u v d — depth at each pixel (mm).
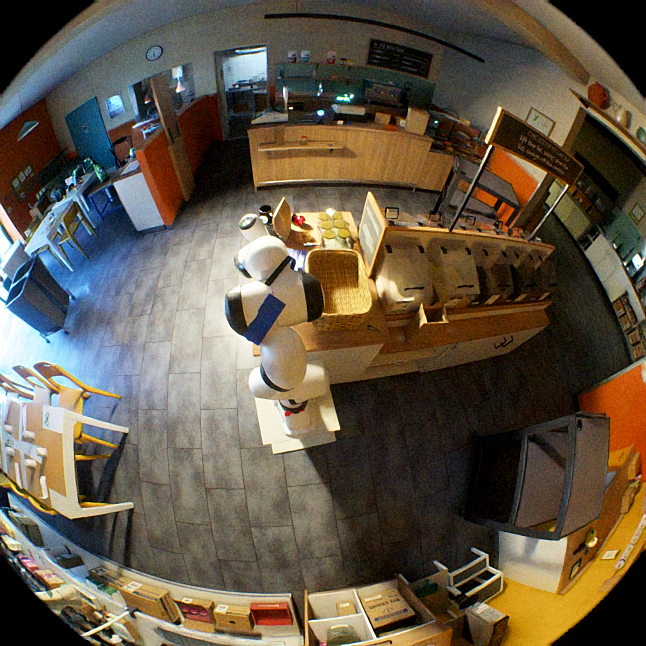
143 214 2232
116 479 1258
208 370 1799
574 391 1834
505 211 2680
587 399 1551
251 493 1402
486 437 1416
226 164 3332
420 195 3160
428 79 2902
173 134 2016
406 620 624
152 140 1658
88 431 1389
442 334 1278
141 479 1313
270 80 2905
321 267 1144
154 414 1582
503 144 623
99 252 2357
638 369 849
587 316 2434
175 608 671
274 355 495
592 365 2012
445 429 1683
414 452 1599
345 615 757
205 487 1380
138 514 1157
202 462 1466
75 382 1083
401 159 2666
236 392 1740
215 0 830
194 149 2892
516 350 2051
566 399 1790
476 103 2328
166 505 1254
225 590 957
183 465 1433
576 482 540
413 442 1635
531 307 1370
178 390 1698
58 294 1650
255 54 4097
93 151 2772
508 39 827
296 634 711
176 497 1303
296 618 843
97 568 601
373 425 1691
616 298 2454
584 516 421
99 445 1359
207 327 1970
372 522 1342
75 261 2283
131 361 1758
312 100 3020
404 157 2637
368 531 1306
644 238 1453
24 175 1384
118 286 2115
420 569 1117
